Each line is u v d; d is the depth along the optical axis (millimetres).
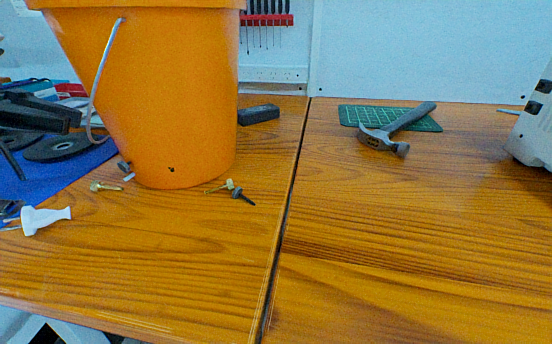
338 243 282
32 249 280
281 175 407
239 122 594
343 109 690
